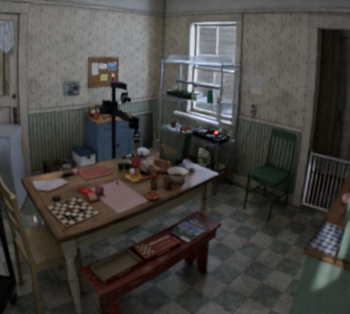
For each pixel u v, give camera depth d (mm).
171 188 2230
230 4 4052
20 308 1523
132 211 1859
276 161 3510
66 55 3874
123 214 1811
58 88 3818
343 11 2806
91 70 4168
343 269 1058
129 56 4653
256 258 2355
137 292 1936
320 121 4230
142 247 1859
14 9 3264
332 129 4029
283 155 3434
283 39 3442
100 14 4214
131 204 1945
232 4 4026
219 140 3592
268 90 3620
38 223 2099
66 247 1517
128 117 2581
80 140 4100
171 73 5020
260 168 3378
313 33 3112
